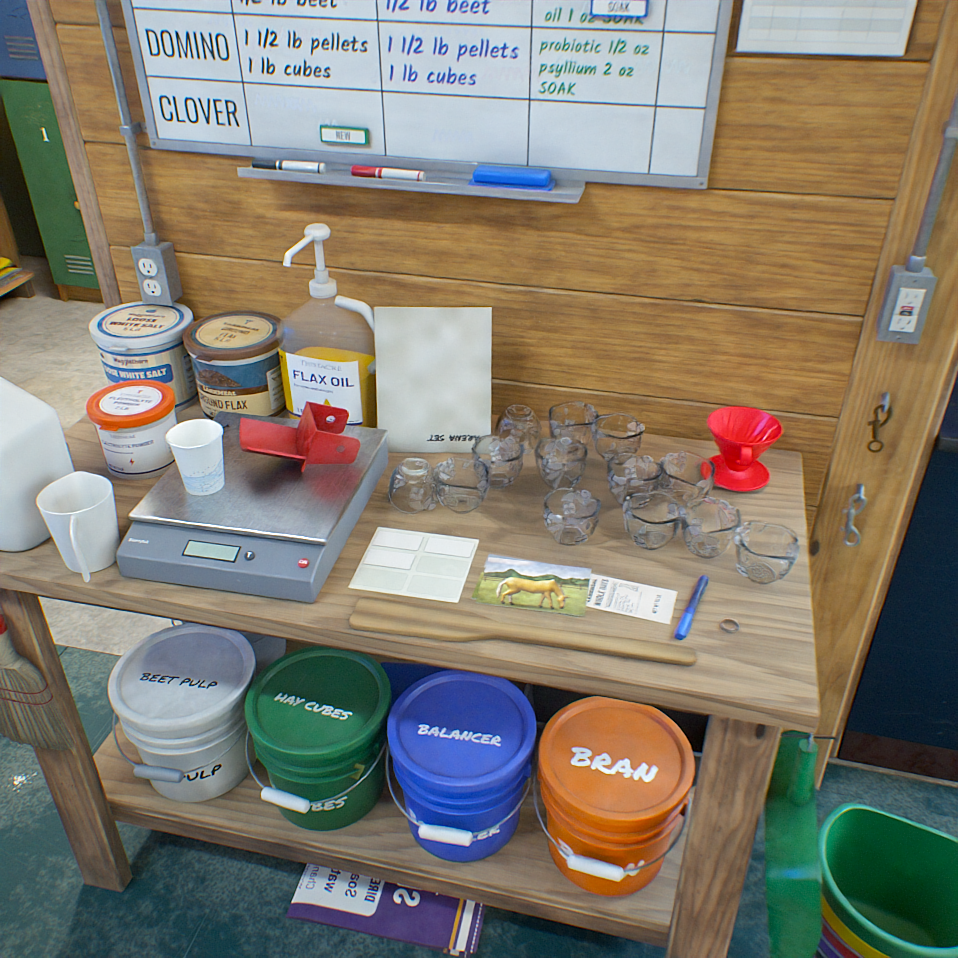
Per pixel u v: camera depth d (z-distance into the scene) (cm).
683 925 149.7
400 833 171.3
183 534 133.7
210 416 169.2
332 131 150.8
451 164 149.6
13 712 156.6
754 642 124.0
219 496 138.8
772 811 131.1
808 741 125.5
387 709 164.7
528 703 165.2
